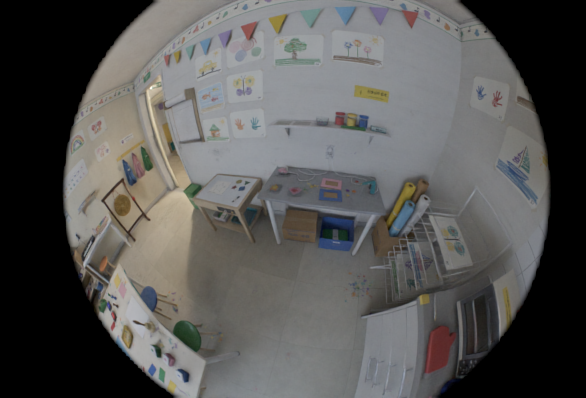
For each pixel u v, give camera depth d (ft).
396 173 3.837
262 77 2.841
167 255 3.862
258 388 1.097
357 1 1.131
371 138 3.265
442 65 1.548
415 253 2.520
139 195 4.827
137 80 2.295
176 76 2.669
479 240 1.391
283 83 2.910
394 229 3.732
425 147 3.098
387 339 1.403
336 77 2.631
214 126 3.912
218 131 4.016
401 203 3.575
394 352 1.028
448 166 2.725
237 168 4.871
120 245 3.057
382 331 1.684
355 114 2.901
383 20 1.354
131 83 2.171
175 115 3.621
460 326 0.514
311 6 1.433
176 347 0.749
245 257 4.438
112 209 2.804
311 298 3.484
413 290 2.330
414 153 3.310
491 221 1.161
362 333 2.519
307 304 3.339
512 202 0.668
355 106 2.988
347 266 4.269
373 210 3.019
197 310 2.651
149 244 3.966
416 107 2.549
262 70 2.715
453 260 1.383
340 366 1.784
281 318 2.975
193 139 4.237
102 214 2.058
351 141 3.580
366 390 0.732
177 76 2.676
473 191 1.696
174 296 2.724
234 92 3.149
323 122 3.047
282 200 3.264
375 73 2.351
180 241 4.518
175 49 1.916
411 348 0.799
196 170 5.387
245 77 2.855
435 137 2.823
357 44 1.982
